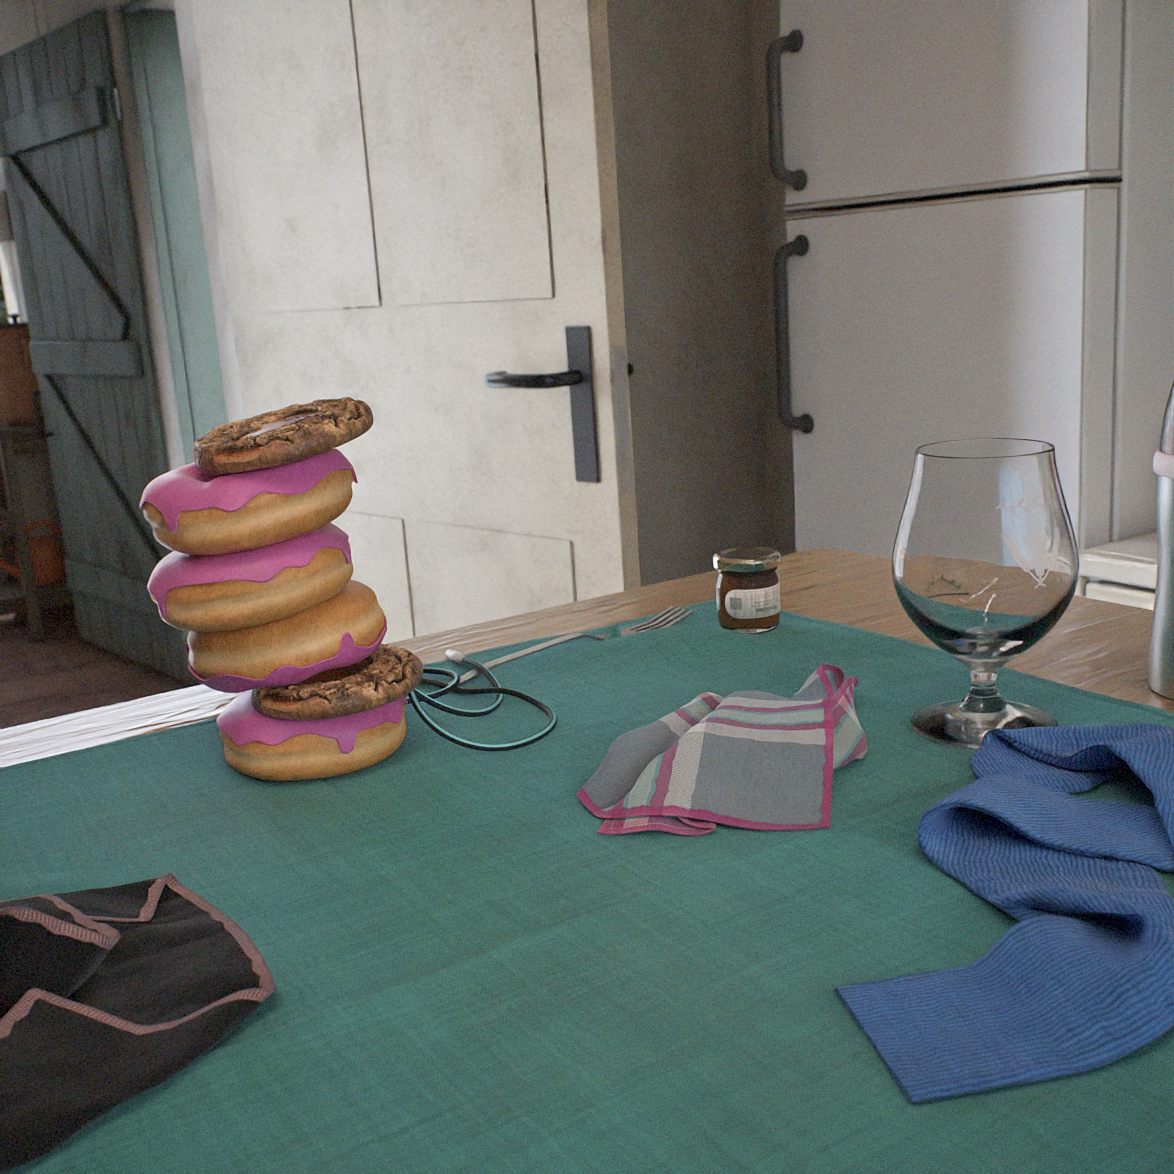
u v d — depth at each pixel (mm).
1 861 609
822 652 845
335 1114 406
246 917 538
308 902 548
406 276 2068
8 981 464
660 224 2962
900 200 1875
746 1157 374
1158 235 1648
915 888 525
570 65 1747
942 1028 423
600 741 712
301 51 2132
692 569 3167
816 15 1882
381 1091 416
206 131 2454
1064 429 1656
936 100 1731
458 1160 381
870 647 848
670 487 3093
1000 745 653
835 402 1992
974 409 1771
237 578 621
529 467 1968
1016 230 1663
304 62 2132
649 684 803
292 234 2254
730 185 3049
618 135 2866
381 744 687
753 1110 394
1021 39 1607
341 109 2092
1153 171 1623
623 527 1869
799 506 2103
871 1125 384
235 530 613
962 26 1676
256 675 652
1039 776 610
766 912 514
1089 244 1584
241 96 2273
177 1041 439
